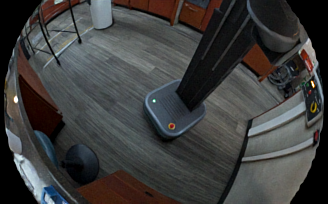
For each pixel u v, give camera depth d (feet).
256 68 5.253
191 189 2.976
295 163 1.176
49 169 0.423
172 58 4.979
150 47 5.081
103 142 3.173
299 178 0.721
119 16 6.104
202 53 1.891
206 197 2.893
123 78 4.177
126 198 1.129
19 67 1.011
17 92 0.529
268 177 1.805
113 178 1.558
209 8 4.662
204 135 3.767
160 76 4.462
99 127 3.331
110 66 4.318
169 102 3.132
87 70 4.088
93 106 3.562
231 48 1.394
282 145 1.951
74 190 0.469
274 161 1.942
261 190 1.722
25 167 0.312
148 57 4.790
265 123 3.008
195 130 3.793
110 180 1.389
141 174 2.989
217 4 4.245
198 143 3.624
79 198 0.432
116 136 3.321
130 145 3.286
